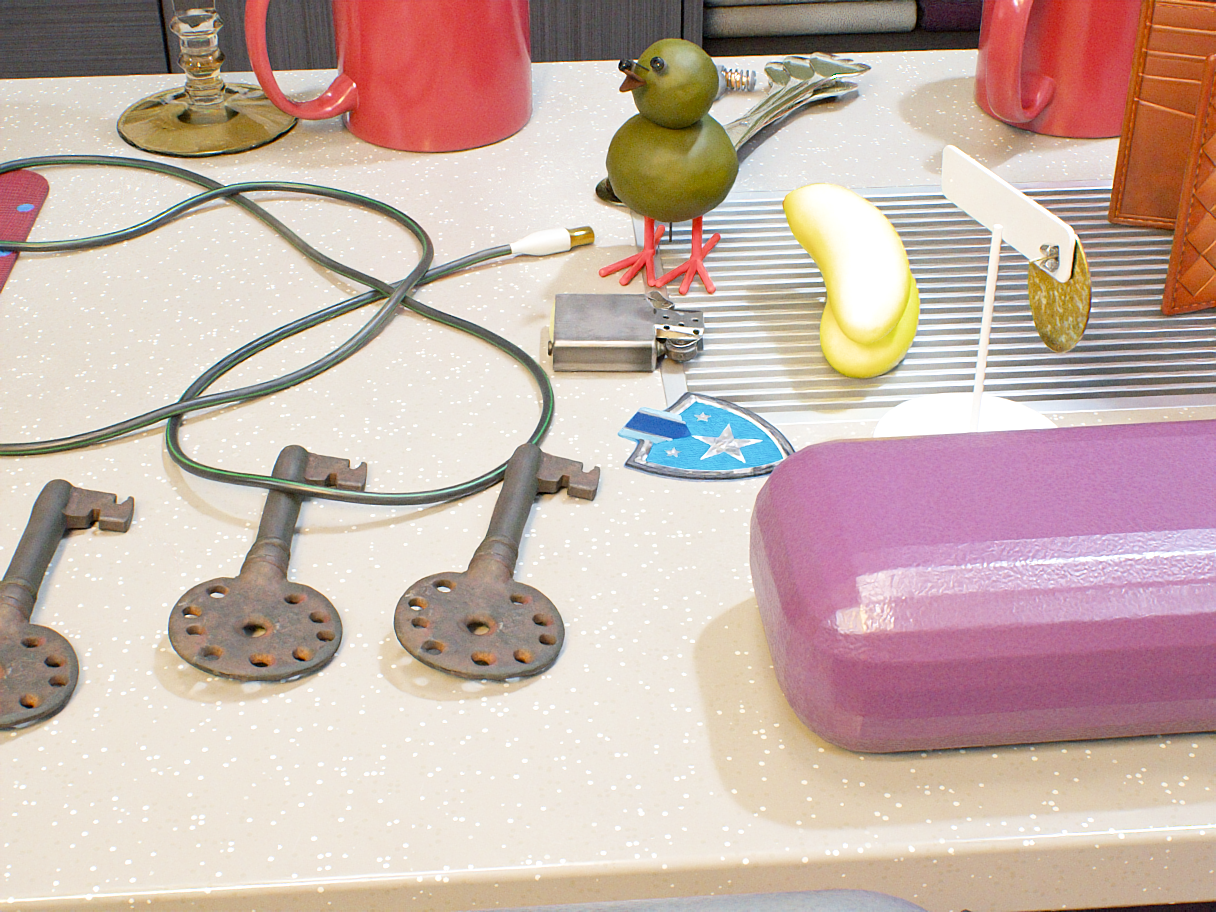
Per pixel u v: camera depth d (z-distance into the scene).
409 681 0.481
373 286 0.650
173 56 1.760
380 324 0.629
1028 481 0.458
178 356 0.622
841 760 0.456
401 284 0.643
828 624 0.429
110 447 0.575
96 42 1.747
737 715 0.470
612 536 0.535
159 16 1.738
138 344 0.629
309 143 0.768
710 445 0.574
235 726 0.467
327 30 1.757
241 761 0.456
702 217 0.665
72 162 0.746
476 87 0.748
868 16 1.929
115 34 1.744
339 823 0.438
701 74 0.619
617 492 0.554
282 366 0.616
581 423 0.586
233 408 0.594
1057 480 0.458
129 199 0.723
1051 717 0.438
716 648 0.492
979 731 0.439
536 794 0.446
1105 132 0.766
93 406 0.595
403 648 0.493
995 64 0.724
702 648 0.492
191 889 0.422
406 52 0.735
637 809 0.442
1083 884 0.441
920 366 0.618
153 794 0.447
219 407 0.595
